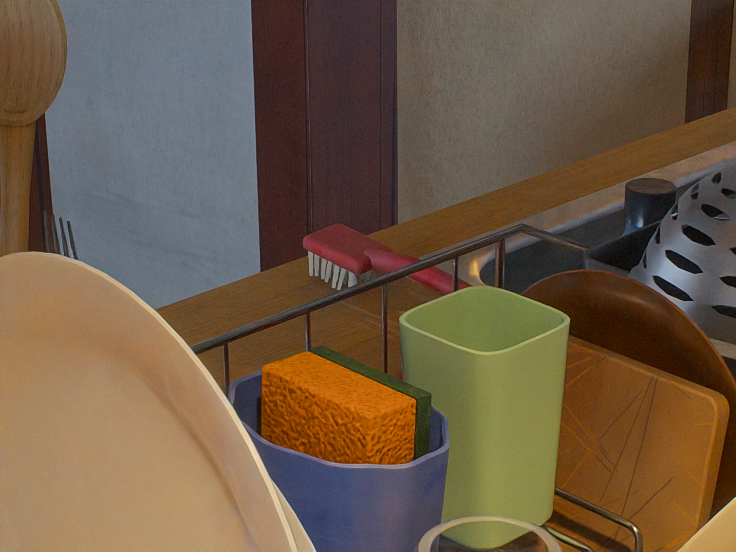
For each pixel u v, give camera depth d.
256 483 0.576
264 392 0.742
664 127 3.717
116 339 0.632
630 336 0.861
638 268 0.932
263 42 2.981
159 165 3.300
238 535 0.611
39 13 0.843
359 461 0.707
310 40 2.902
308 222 3.022
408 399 0.713
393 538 0.704
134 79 3.284
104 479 0.666
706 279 0.872
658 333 0.842
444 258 1.091
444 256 1.091
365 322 1.300
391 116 3.079
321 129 2.973
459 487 0.786
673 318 0.826
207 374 0.582
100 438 0.663
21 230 0.849
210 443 0.605
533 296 0.886
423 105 3.202
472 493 0.782
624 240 1.008
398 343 1.266
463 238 1.451
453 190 3.319
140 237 3.410
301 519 0.713
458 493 0.788
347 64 2.974
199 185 3.225
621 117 3.608
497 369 0.755
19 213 0.848
